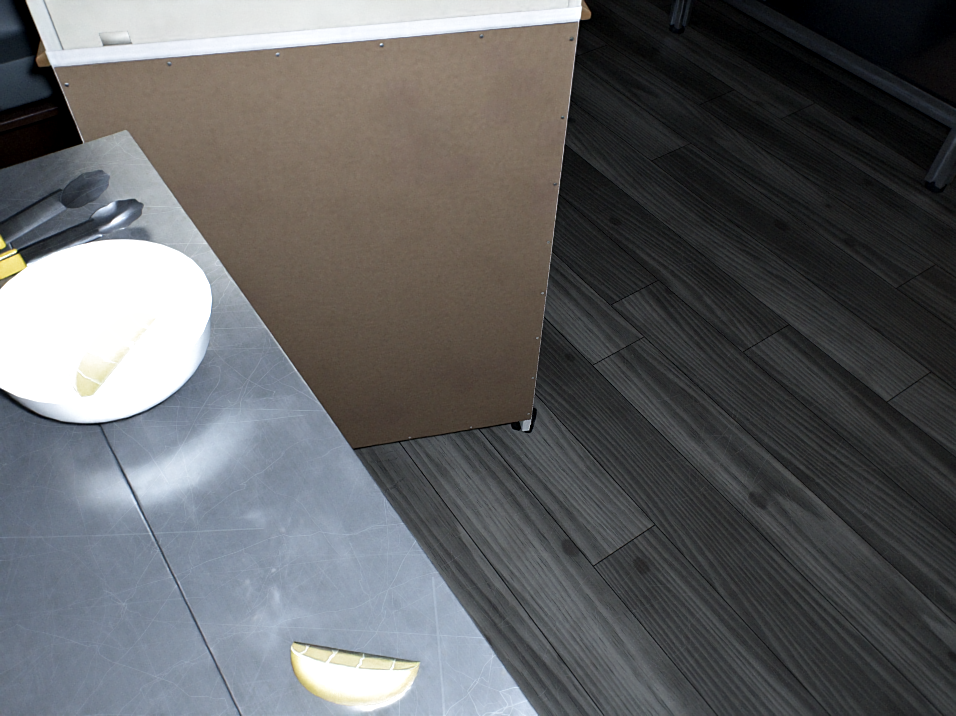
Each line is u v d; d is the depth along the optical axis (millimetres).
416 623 489
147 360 606
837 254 2043
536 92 1035
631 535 1533
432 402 1469
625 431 1685
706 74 2563
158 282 623
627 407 1724
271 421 580
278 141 1010
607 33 2712
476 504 1568
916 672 1382
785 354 1829
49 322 604
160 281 623
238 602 495
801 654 1397
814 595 1465
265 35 911
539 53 995
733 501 1585
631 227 2093
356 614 491
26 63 1520
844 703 1347
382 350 1336
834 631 1424
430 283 1246
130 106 937
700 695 1349
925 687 1367
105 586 500
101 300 623
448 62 979
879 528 1555
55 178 748
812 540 1535
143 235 702
